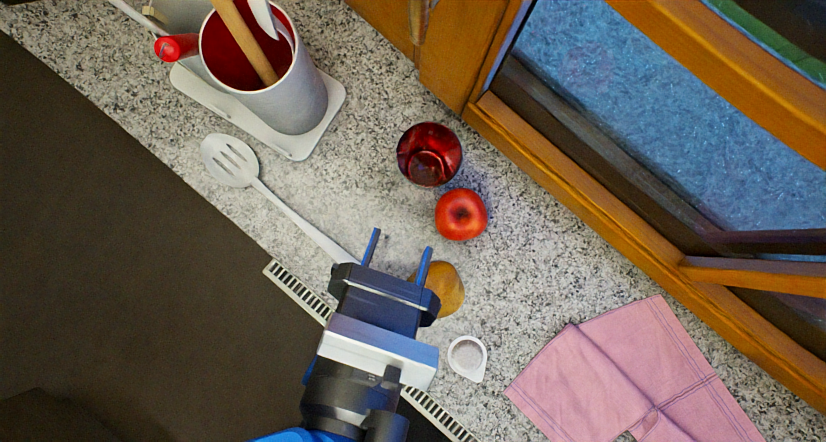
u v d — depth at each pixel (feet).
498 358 2.358
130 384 5.239
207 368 5.244
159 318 5.263
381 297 1.714
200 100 2.376
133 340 5.255
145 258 5.286
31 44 2.411
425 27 1.248
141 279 5.278
